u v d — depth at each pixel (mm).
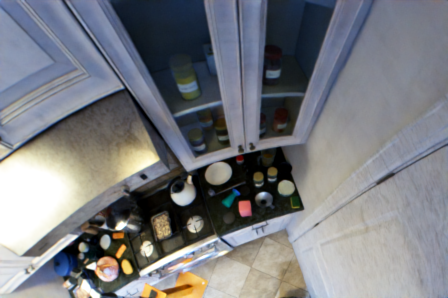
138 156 280
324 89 375
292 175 1165
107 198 314
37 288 444
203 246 1163
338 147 574
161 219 888
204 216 1052
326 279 1482
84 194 242
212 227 1088
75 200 232
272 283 2189
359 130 429
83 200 250
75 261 686
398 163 378
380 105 301
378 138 390
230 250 1885
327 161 697
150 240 946
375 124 362
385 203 526
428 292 521
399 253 581
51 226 215
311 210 1155
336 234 985
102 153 208
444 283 434
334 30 157
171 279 1775
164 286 1757
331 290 1475
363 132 421
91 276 653
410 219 461
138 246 918
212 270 1928
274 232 2071
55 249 378
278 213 1207
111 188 294
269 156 1041
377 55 191
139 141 251
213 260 1910
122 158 254
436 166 290
